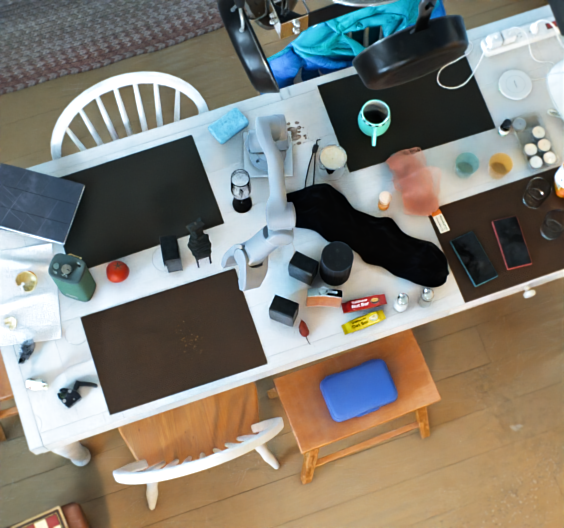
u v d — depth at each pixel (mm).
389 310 3337
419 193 3409
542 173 3457
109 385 3270
